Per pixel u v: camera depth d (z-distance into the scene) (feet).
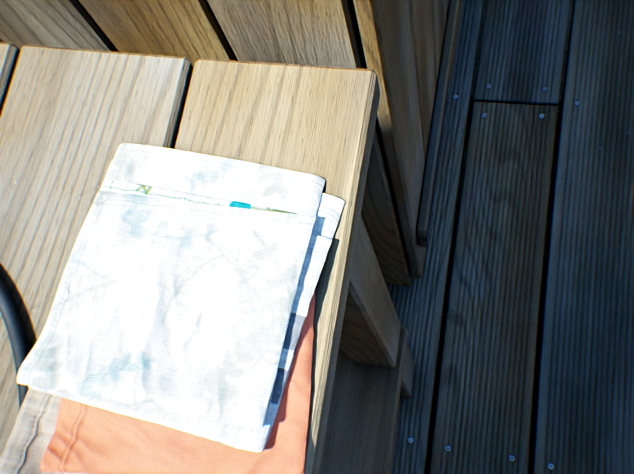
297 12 1.735
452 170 4.302
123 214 1.335
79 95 1.480
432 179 3.313
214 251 1.270
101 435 1.216
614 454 3.698
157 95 1.449
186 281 1.255
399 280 3.959
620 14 4.417
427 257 4.165
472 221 4.185
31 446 1.233
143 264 1.281
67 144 1.449
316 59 1.919
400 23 2.096
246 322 1.212
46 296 1.355
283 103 1.395
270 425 1.181
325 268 1.279
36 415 1.253
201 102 1.427
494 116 4.360
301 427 1.187
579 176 4.157
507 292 4.027
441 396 3.918
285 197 1.312
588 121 4.248
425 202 3.278
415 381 3.965
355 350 2.681
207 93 1.431
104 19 1.923
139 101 1.452
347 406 2.947
